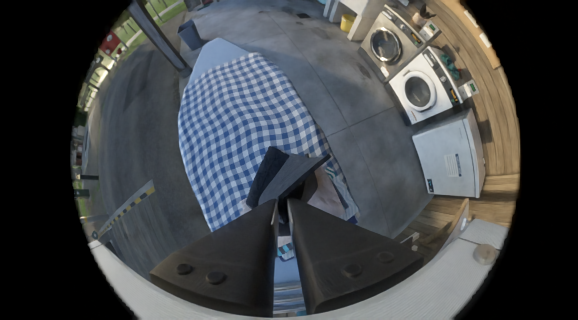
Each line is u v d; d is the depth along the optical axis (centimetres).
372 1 72.2
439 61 56.6
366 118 134.2
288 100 36.5
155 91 119.4
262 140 34.7
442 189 102.5
